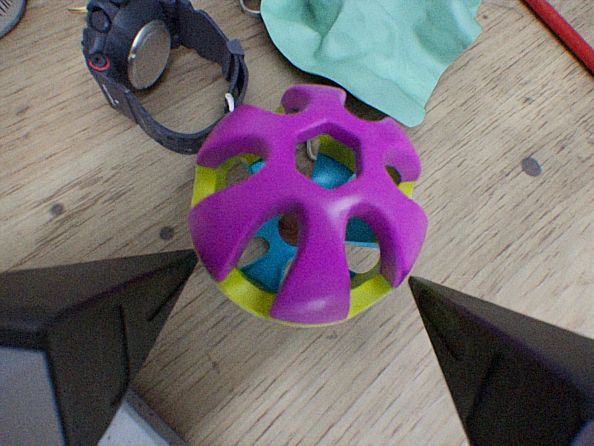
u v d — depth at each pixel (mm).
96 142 141
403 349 127
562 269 147
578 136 175
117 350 55
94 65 107
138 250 128
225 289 83
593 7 214
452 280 139
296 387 118
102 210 131
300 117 62
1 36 152
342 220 58
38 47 154
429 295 83
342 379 121
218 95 156
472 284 139
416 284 90
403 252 67
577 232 154
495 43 191
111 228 129
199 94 155
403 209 63
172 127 148
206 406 113
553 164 166
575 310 141
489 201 154
